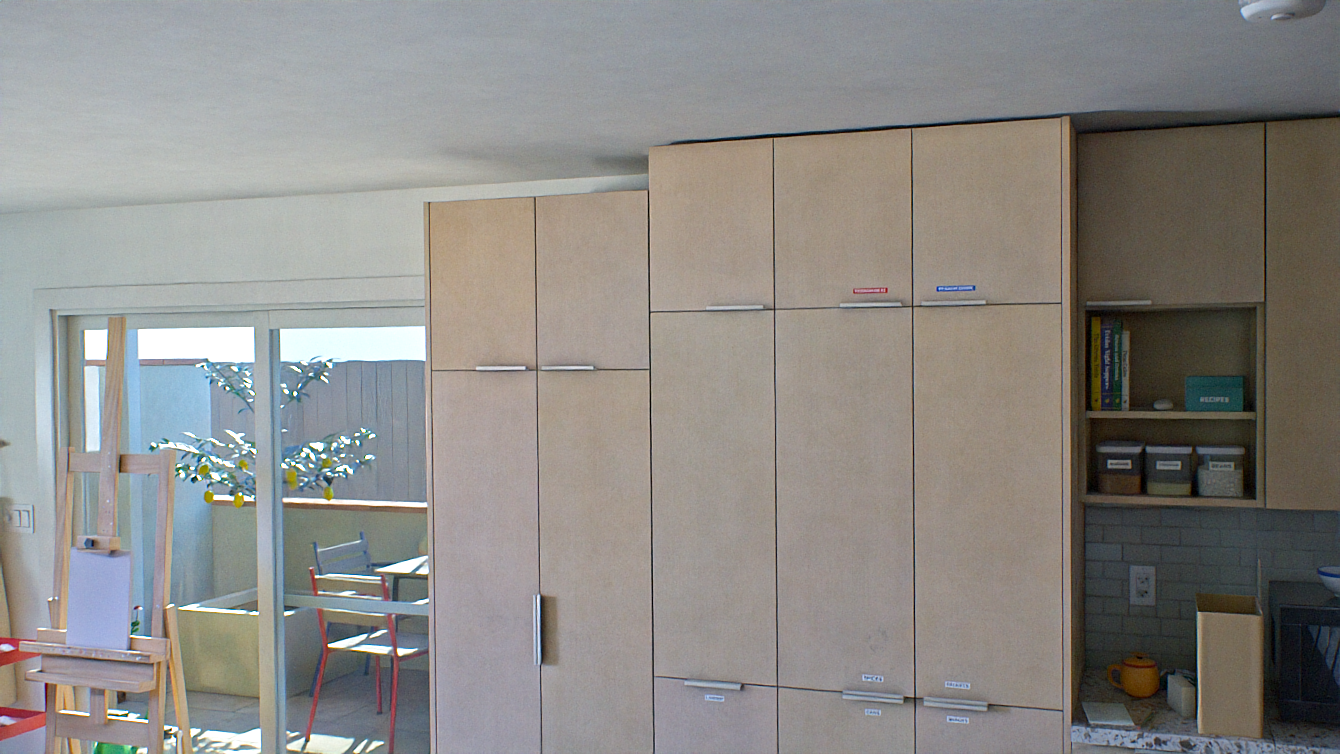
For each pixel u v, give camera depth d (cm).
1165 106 317.4
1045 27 238.2
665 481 363.5
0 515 532.2
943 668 337.5
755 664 355.5
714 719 360.1
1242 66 273.0
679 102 306.3
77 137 346.7
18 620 530.1
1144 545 376.1
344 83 281.2
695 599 361.2
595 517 371.2
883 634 342.8
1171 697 339.3
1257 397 337.2
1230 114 329.2
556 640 376.5
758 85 287.6
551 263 374.2
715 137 356.8
